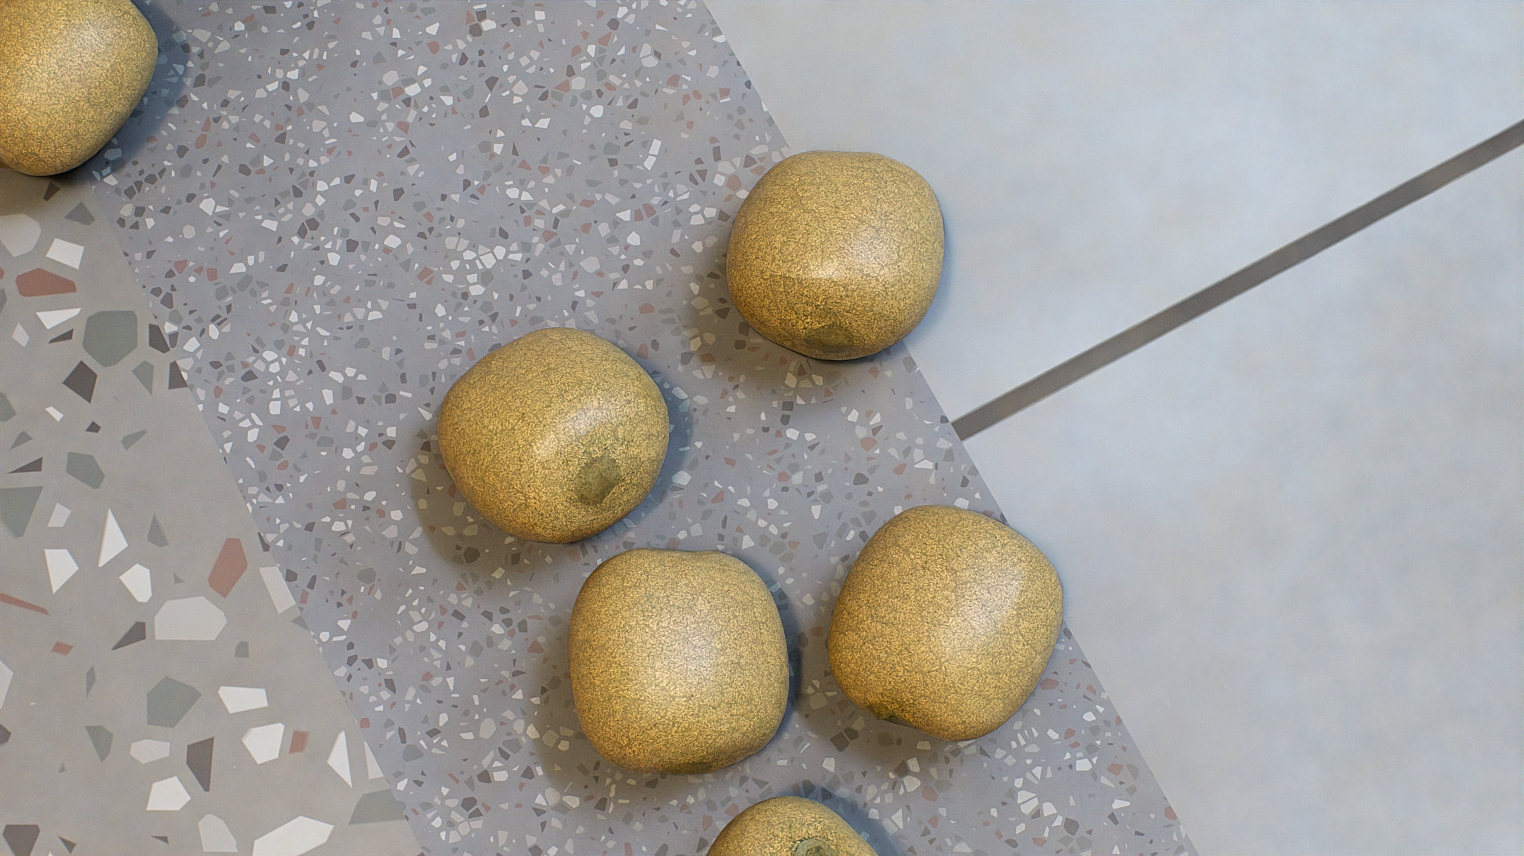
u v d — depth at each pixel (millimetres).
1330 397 563
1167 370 564
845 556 553
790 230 529
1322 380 564
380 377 562
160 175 573
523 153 575
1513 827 539
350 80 579
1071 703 545
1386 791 541
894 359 564
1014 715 545
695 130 577
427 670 546
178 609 549
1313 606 551
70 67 538
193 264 568
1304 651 548
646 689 504
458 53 581
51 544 552
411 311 566
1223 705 545
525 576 551
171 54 581
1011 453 559
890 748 543
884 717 519
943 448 559
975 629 508
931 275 536
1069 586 552
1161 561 553
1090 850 538
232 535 553
